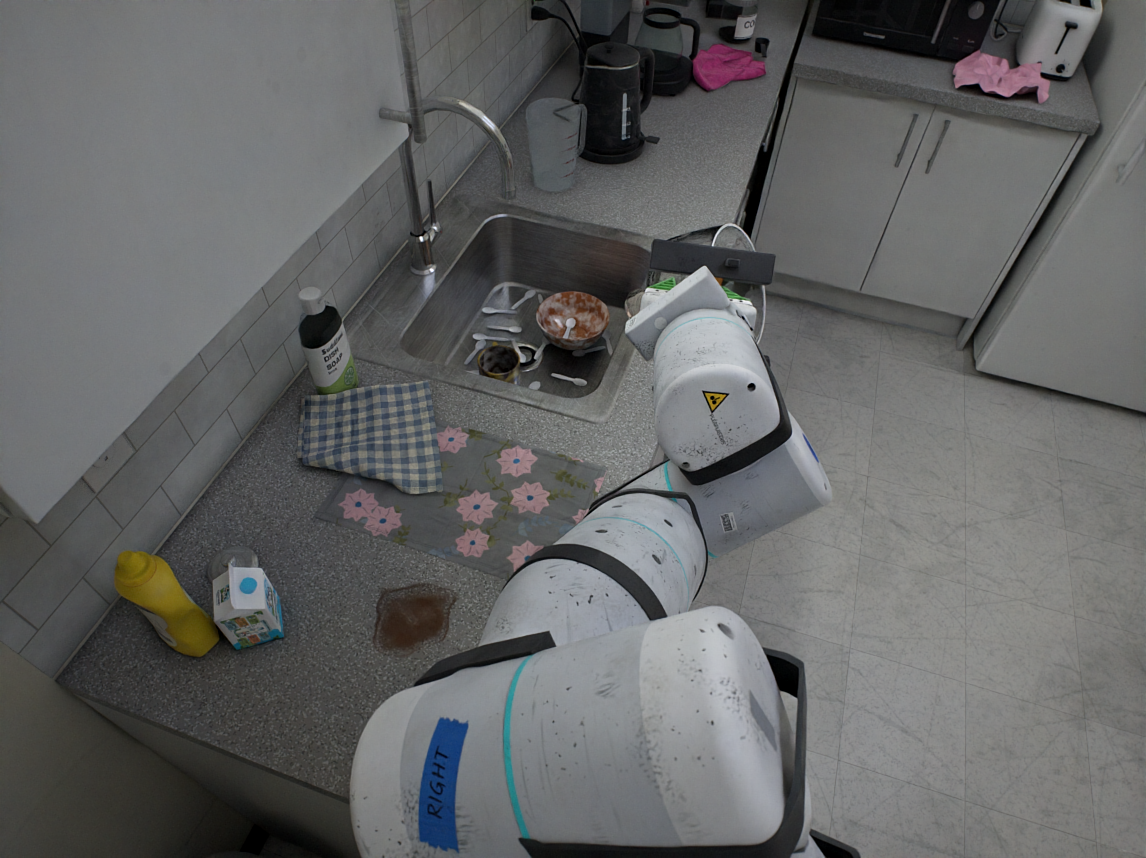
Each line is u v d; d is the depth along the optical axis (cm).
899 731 181.4
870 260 255.6
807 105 223.7
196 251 50.4
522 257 163.5
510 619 39.6
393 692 91.5
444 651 95.2
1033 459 239.3
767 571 208.8
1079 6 201.5
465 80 154.9
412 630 96.8
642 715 26.6
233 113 50.1
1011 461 238.4
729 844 25.7
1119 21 210.2
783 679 34.0
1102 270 217.9
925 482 231.4
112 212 43.0
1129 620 203.2
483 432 118.7
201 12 45.1
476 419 120.4
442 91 146.6
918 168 227.0
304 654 94.1
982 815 169.5
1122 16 208.9
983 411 252.1
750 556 211.7
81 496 87.2
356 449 112.4
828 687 187.9
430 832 29.0
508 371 147.0
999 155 216.5
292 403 121.0
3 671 82.9
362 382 124.6
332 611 98.0
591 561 41.4
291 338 120.3
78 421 44.7
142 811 115.0
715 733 25.3
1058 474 235.7
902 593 206.0
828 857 39.7
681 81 193.0
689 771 25.4
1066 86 211.4
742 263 73.2
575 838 27.0
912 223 240.8
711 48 211.7
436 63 141.1
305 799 96.1
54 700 91.5
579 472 114.3
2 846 89.0
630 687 27.5
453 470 113.6
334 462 111.3
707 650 27.2
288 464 113.1
